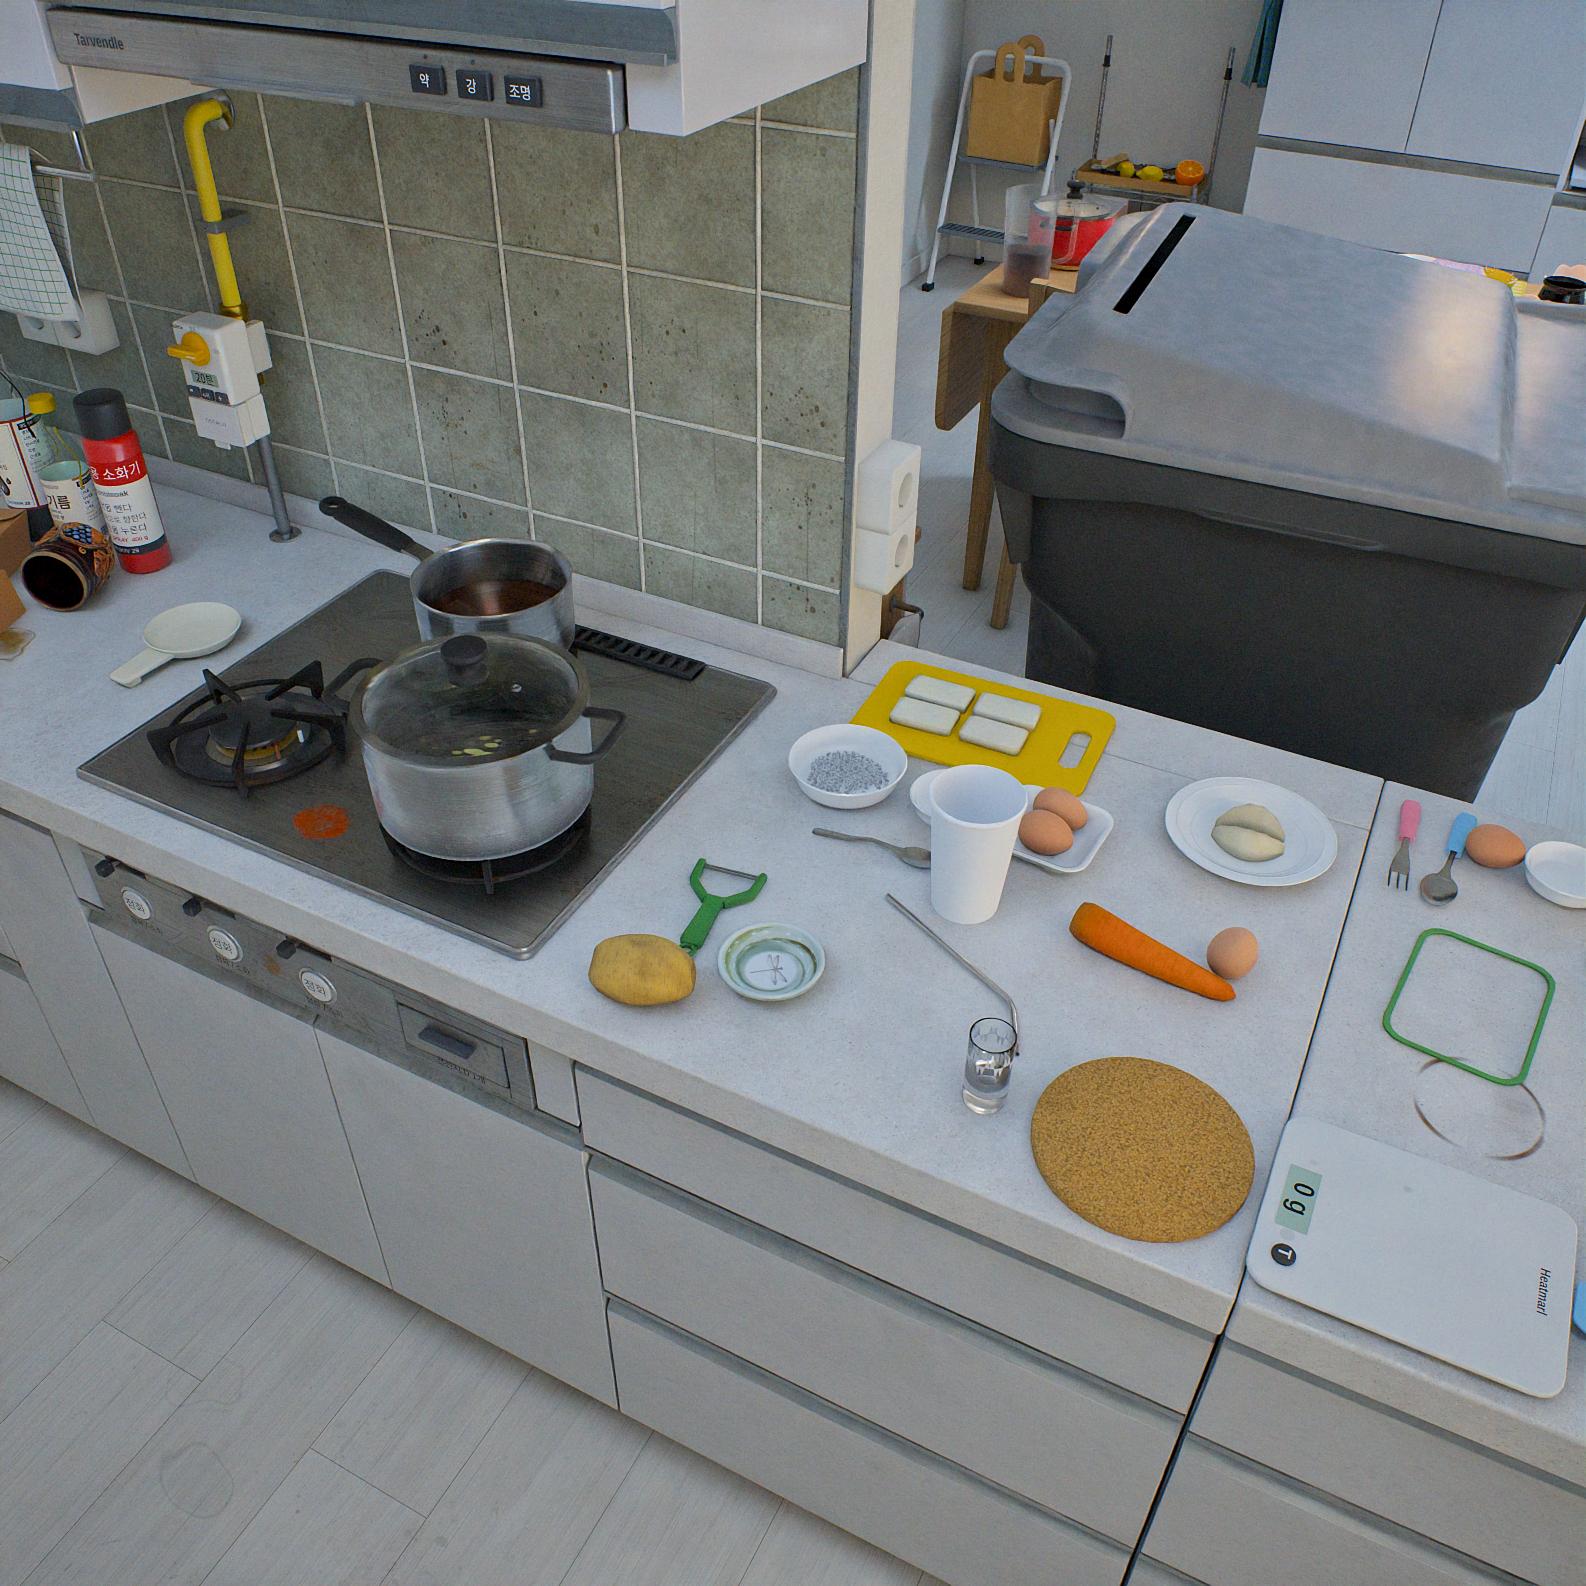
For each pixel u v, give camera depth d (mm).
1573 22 3815
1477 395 1694
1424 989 1242
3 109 1302
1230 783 1450
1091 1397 1190
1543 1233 1020
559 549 1733
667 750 1502
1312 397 1616
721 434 1523
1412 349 1783
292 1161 1717
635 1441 1776
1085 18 4922
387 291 1632
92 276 1857
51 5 1205
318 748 1497
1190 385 1651
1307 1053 1201
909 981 1245
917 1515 1461
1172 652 1854
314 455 1846
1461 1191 1050
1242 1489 1159
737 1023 1204
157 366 1897
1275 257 1988
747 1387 1478
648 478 1605
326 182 1584
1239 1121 1112
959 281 5371
